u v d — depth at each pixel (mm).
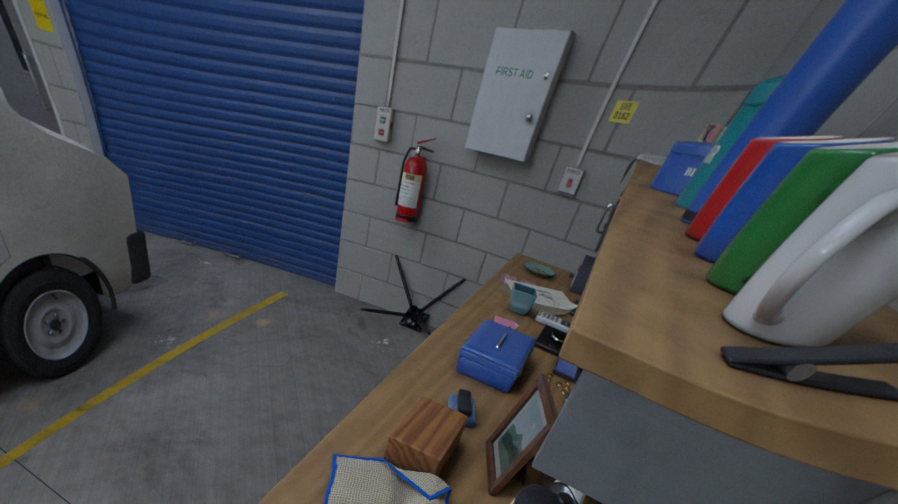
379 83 2324
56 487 1904
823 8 1468
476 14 1961
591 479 420
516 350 1121
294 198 3224
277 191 3251
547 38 1798
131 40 3079
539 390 796
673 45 1743
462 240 2686
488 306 1494
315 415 2391
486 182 2378
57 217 1925
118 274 2442
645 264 425
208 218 3760
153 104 3297
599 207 2157
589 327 281
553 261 2463
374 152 2593
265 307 3193
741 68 1705
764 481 325
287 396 2481
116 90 3402
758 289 306
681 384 255
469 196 2481
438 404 907
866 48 492
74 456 2039
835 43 498
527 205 2341
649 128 1886
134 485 1956
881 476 232
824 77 507
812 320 290
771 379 266
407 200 2551
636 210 653
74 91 3478
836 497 307
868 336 332
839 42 497
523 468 885
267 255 3712
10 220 1761
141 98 3319
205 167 3432
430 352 1214
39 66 3502
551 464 437
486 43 1996
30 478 1923
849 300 278
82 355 2468
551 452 429
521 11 1887
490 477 883
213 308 3126
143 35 3010
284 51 2586
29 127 1677
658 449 360
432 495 788
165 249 3907
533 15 1875
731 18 1665
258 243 3672
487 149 2153
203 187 3572
